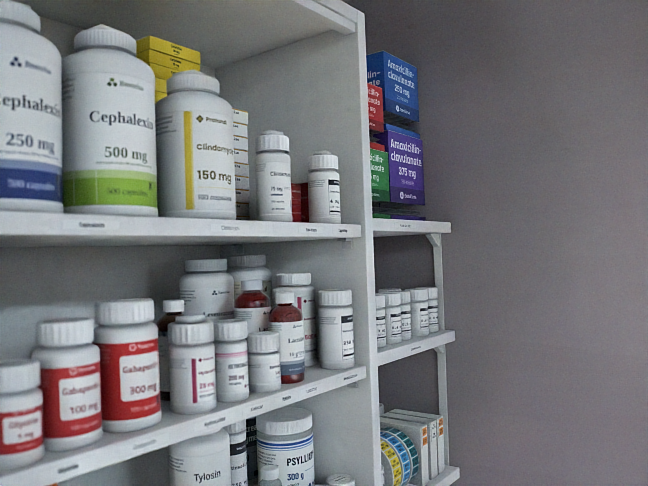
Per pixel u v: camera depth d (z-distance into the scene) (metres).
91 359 0.478
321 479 0.833
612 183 0.890
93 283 0.775
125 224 0.496
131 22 0.763
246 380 0.619
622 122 0.881
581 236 0.918
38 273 0.715
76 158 0.504
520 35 0.976
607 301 0.895
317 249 0.837
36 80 0.448
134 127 0.521
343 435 0.810
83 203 0.502
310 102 0.844
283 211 0.676
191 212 0.584
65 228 0.451
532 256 0.966
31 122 0.443
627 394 0.877
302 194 0.809
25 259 0.703
